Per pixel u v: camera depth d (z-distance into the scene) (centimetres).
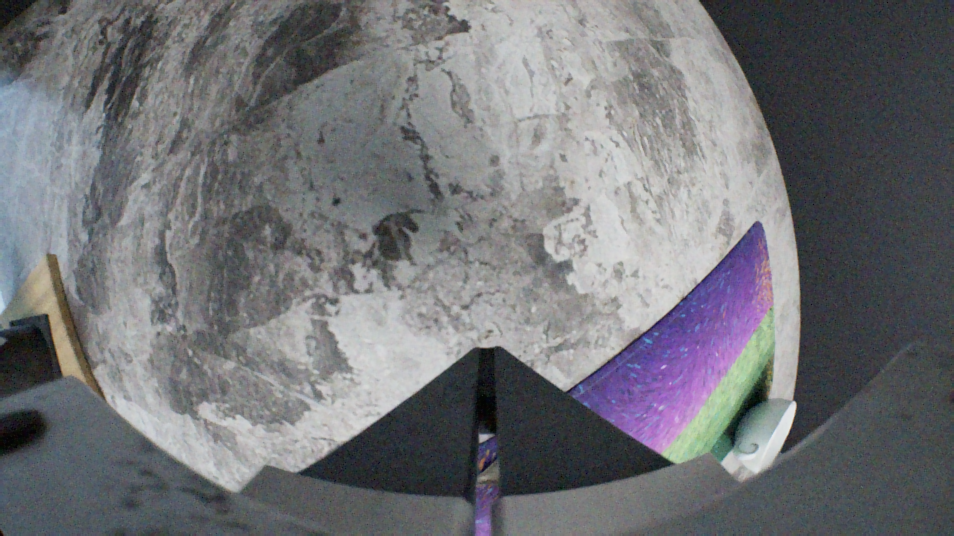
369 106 16.5
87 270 9.5
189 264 13.6
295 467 15.3
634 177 21.3
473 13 18.0
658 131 22.1
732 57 27.6
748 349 26.7
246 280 14.8
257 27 13.8
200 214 13.8
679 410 23.3
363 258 16.7
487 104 18.3
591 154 20.3
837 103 15.2
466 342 18.3
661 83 22.5
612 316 20.9
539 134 19.3
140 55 9.8
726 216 24.9
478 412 6.4
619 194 20.9
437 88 17.5
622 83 21.2
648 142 21.8
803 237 29.9
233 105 14.0
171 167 12.7
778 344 30.5
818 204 25.1
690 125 23.4
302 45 15.0
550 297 19.6
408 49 16.9
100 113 8.9
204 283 13.9
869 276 17.4
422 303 17.6
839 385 23.8
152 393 11.9
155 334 12.4
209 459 13.2
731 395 26.2
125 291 11.4
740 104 27.0
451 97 17.8
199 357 13.7
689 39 24.5
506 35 18.6
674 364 22.7
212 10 12.0
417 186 17.4
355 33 15.9
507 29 18.6
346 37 15.8
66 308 7.9
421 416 5.2
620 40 21.4
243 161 14.5
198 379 13.6
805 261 30.5
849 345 22.0
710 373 24.4
